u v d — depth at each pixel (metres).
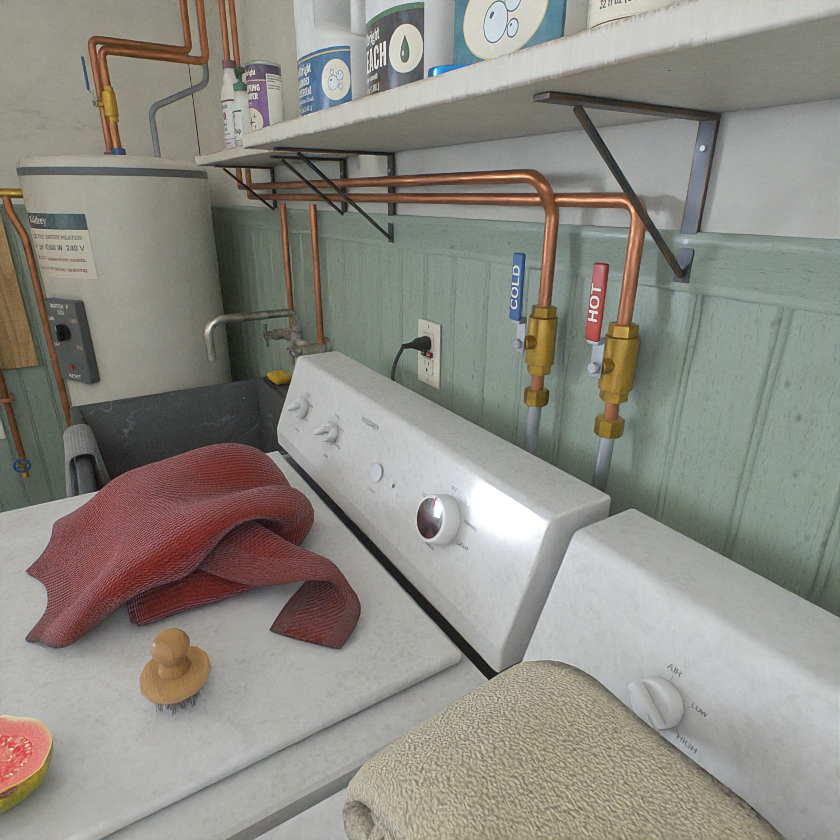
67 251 1.540
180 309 1.684
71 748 0.500
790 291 0.478
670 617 0.438
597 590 0.492
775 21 0.249
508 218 0.763
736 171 0.503
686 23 0.281
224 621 0.650
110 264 1.553
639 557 0.483
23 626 0.641
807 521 0.506
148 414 1.563
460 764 0.307
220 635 0.629
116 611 0.665
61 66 1.823
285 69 1.298
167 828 0.454
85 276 1.559
